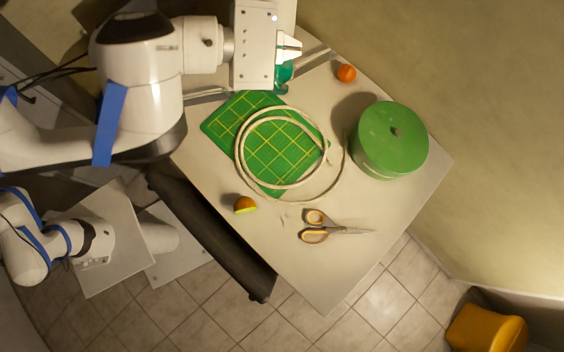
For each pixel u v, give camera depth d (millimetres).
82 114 779
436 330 1199
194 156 630
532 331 911
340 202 609
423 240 1221
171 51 219
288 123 646
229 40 304
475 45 364
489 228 703
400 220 600
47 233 476
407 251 1300
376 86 678
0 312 938
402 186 618
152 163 1394
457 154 630
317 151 631
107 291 1236
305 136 639
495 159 516
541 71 274
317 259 581
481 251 825
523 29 254
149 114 237
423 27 433
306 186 616
